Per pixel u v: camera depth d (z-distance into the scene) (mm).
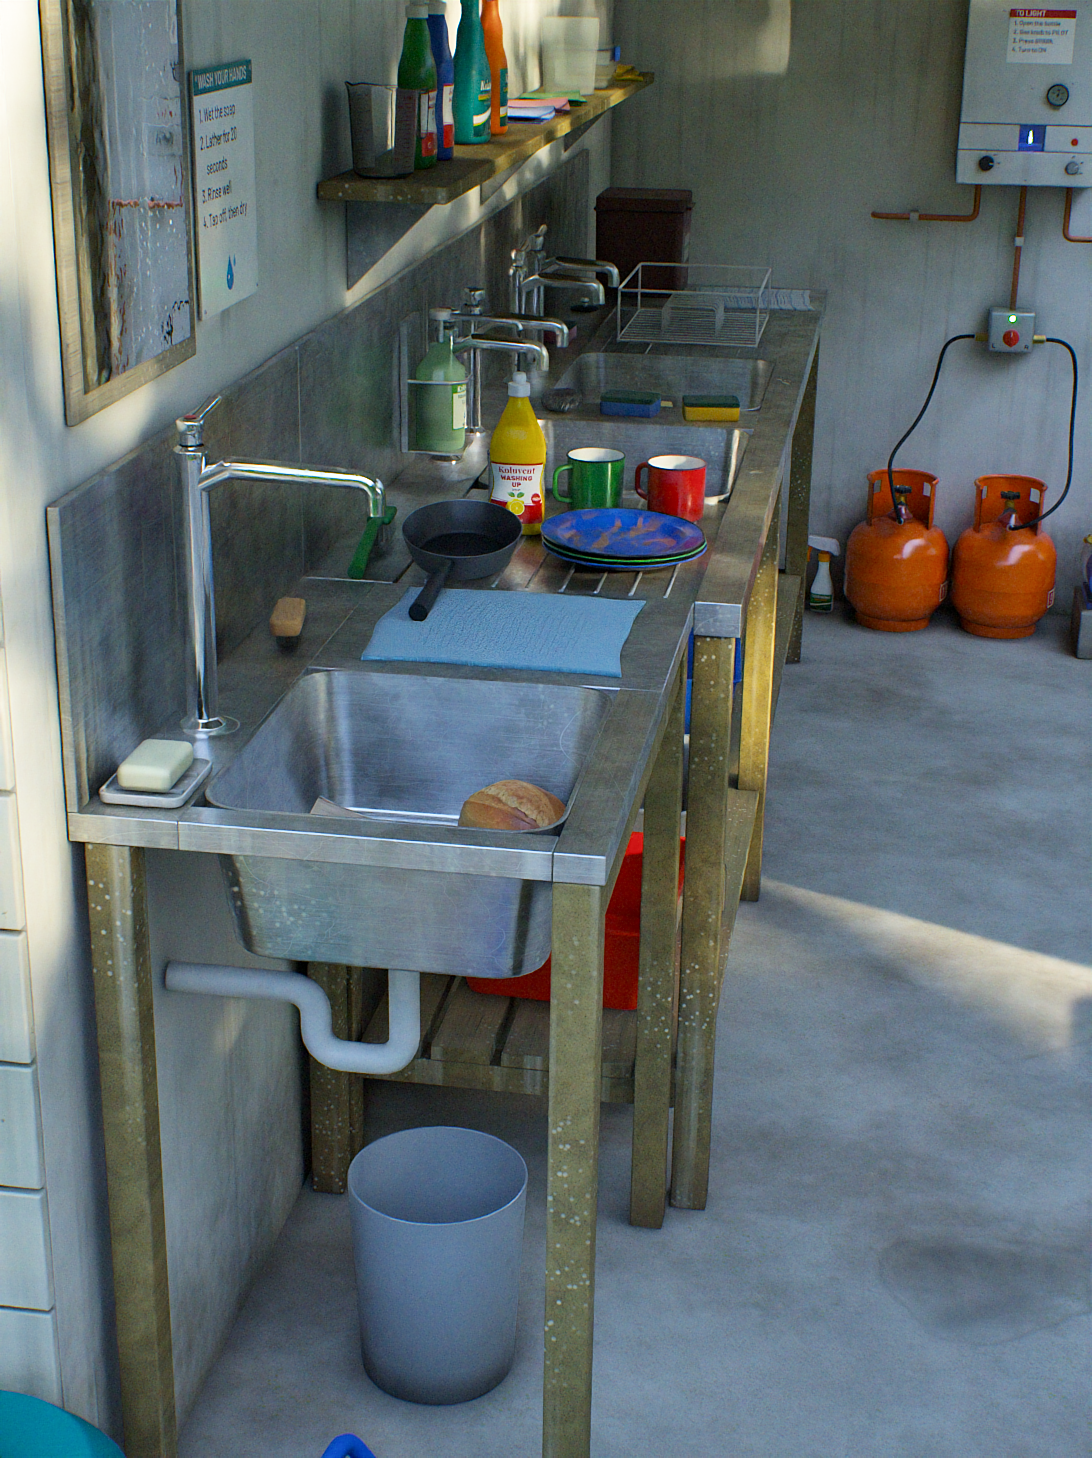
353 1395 2647
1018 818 4382
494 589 2771
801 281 5491
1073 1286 2881
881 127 5329
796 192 5417
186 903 2447
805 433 5079
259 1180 2843
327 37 2767
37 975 2014
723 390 4240
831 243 5446
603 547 2887
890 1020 3569
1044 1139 3228
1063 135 5076
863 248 5437
